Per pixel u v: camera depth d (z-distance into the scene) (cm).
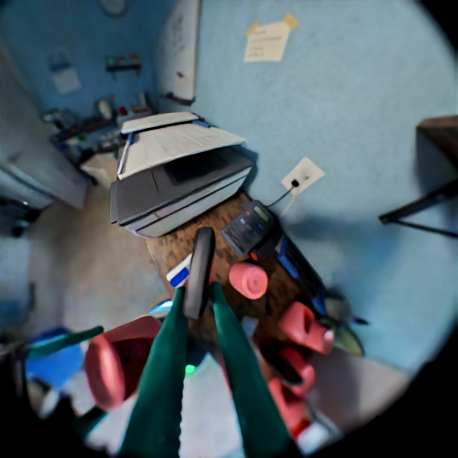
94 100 63.6
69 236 59.5
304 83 10.7
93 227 75.4
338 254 14.5
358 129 6.9
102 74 49.6
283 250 22.0
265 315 15.1
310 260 23.3
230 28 11.6
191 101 45.4
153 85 94.5
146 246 79.3
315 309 13.4
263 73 15.7
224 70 22.9
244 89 22.4
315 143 15.0
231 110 30.9
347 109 7.1
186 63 32.1
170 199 15.5
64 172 63.1
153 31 34.2
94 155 85.9
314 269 21.9
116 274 56.8
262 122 24.1
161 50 40.9
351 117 7.1
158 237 27.0
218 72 25.0
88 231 71.0
